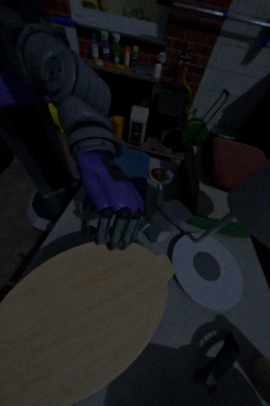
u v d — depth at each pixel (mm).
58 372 165
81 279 227
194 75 1725
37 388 156
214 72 1672
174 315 287
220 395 229
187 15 1393
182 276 322
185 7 1317
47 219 935
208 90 1812
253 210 140
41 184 955
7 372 160
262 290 343
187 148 540
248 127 1912
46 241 344
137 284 234
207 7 1336
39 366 166
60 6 1499
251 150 397
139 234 392
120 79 1893
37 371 163
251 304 320
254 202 141
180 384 230
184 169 572
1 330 179
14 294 204
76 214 404
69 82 150
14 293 204
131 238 171
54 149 862
